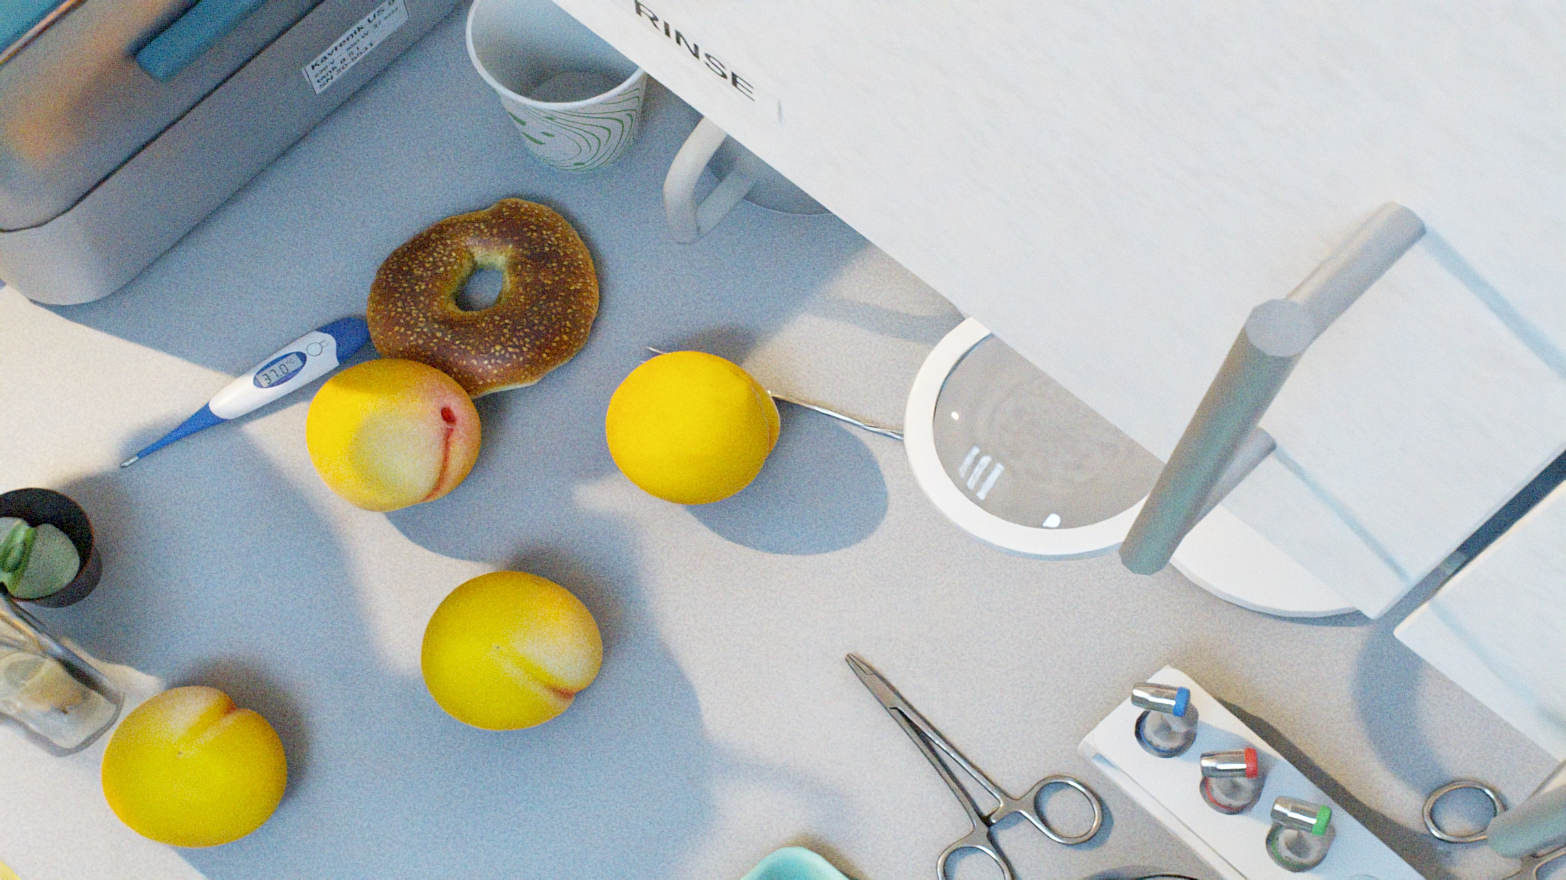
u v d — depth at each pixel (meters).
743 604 1.188
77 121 1.071
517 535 1.198
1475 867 1.151
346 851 1.153
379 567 1.193
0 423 1.215
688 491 1.151
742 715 1.172
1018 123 0.490
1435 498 0.498
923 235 0.580
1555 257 0.389
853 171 0.577
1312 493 0.542
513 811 1.159
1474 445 0.465
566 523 1.200
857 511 1.201
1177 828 1.150
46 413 1.216
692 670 1.178
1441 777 1.163
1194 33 0.411
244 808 1.106
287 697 1.175
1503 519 0.573
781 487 1.205
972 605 1.187
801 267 1.238
